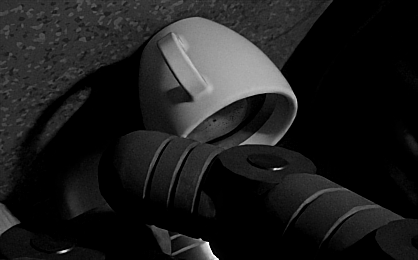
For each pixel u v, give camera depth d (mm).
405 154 480
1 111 429
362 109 496
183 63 387
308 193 235
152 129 418
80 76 437
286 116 439
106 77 447
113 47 431
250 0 453
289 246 231
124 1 409
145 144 259
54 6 390
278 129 446
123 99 468
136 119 489
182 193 251
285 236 232
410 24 474
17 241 270
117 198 260
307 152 620
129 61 445
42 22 395
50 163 483
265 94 438
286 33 492
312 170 250
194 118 399
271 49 498
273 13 472
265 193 241
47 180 495
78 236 276
